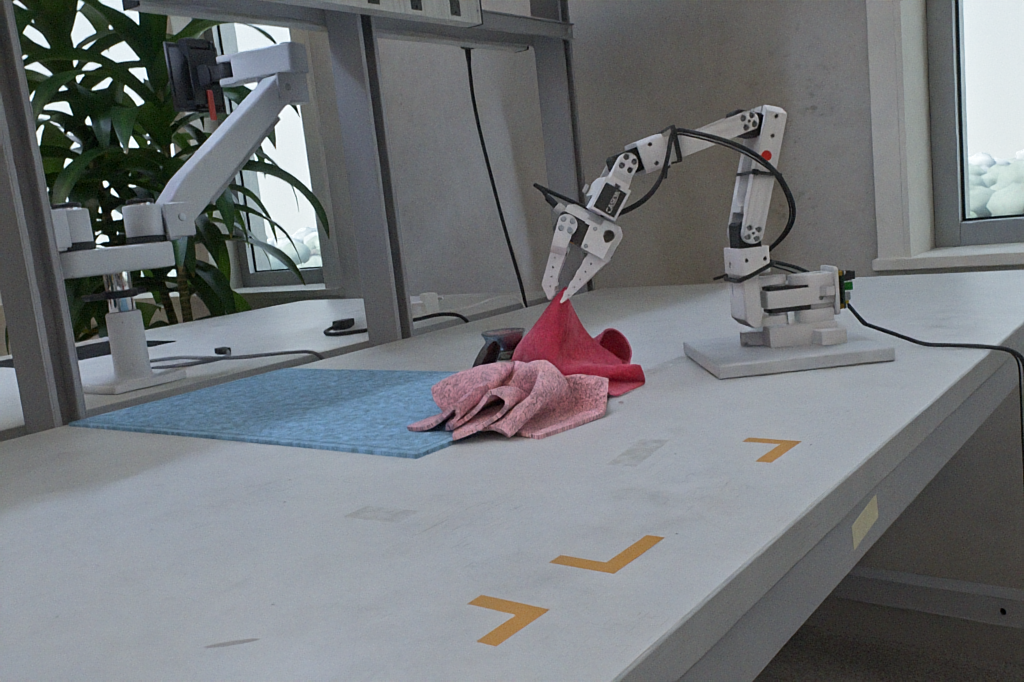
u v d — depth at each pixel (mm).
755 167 1016
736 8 2080
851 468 650
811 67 2008
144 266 1381
